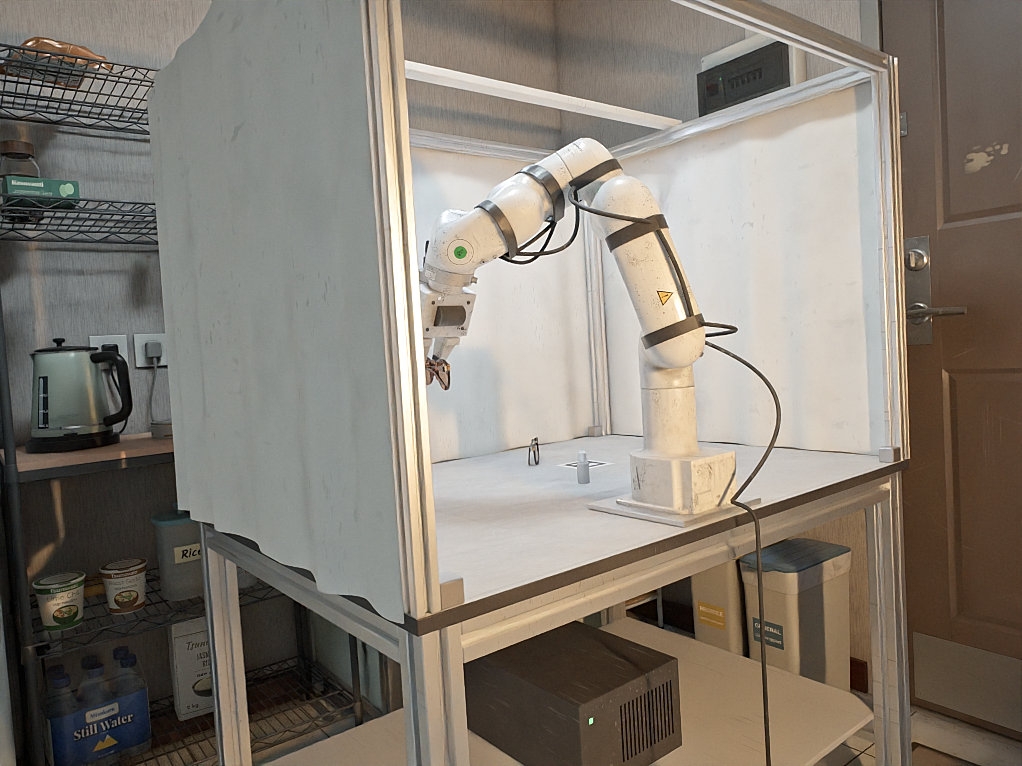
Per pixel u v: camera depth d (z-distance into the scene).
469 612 0.751
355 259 0.713
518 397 1.850
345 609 0.888
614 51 2.499
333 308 0.781
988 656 1.715
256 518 1.022
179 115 1.152
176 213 1.194
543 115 2.693
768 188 1.580
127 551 1.867
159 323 1.912
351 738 1.434
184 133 1.122
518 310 1.847
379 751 1.381
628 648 1.384
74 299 1.796
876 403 1.424
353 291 0.724
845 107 1.435
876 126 1.347
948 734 1.735
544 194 1.062
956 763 1.612
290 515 0.915
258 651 2.066
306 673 2.135
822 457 1.444
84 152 1.809
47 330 1.762
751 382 1.631
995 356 1.656
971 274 1.682
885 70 1.327
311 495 0.822
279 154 0.840
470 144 1.700
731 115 1.583
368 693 1.847
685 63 2.269
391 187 0.695
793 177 1.528
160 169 1.278
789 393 1.585
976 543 1.718
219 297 1.082
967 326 1.697
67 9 1.787
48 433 1.540
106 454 1.476
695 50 2.236
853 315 1.453
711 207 1.693
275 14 0.810
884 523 1.364
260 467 0.968
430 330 1.124
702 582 1.958
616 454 1.638
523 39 2.637
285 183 0.825
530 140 2.657
